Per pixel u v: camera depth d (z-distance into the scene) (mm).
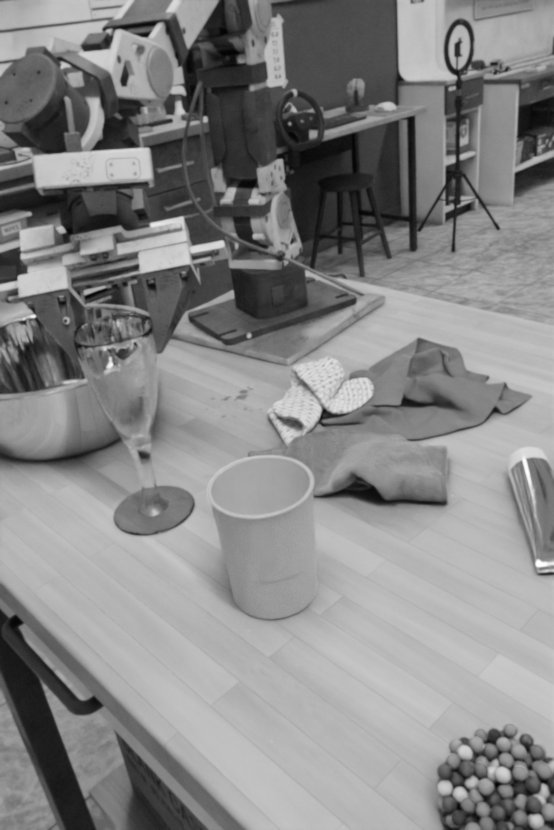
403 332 958
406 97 4236
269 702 473
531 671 473
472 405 746
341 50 3869
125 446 777
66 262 615
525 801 373
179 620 546
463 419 749
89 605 570
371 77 4082
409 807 403
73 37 2875
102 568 607
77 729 1526
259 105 860
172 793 956
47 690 1624
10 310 2606
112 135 647
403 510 632
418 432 736
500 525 602
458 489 650
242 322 991
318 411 755
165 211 2834
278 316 996
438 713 453
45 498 706
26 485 730
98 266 623
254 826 403
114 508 680
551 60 4911
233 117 880
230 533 502
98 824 1340
